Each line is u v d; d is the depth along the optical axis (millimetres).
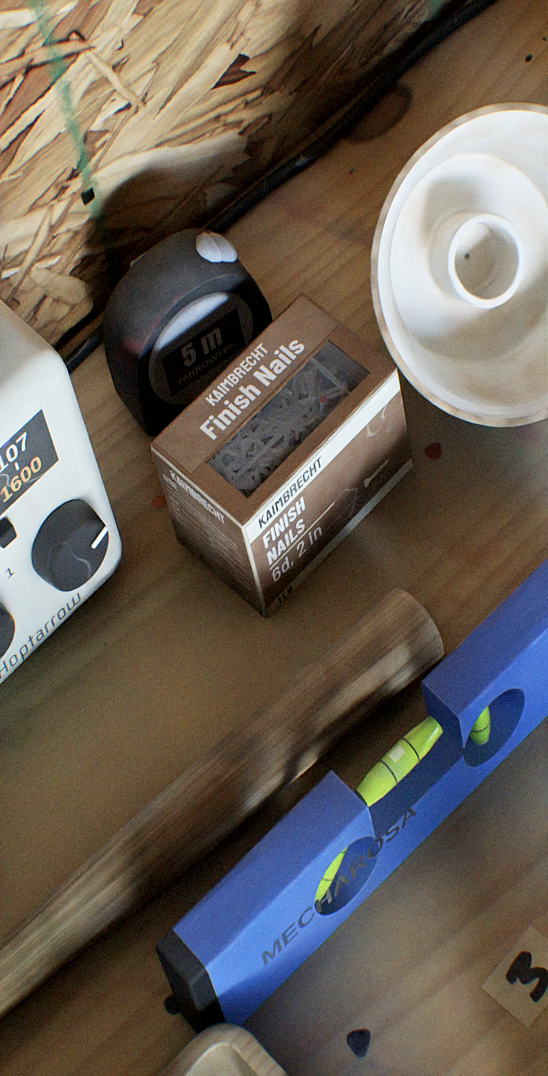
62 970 968
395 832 948
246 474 1038
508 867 959
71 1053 949
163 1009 952
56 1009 960
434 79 1179
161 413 1085
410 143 1161
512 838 965
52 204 1080
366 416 1015
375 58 1181
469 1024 928
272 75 1136
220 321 1065
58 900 958
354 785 989
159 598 1051
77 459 988
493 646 950
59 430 970
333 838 918
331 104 1177
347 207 1147
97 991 961
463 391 1034
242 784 972
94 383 1118
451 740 977
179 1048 942
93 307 1136
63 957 953
